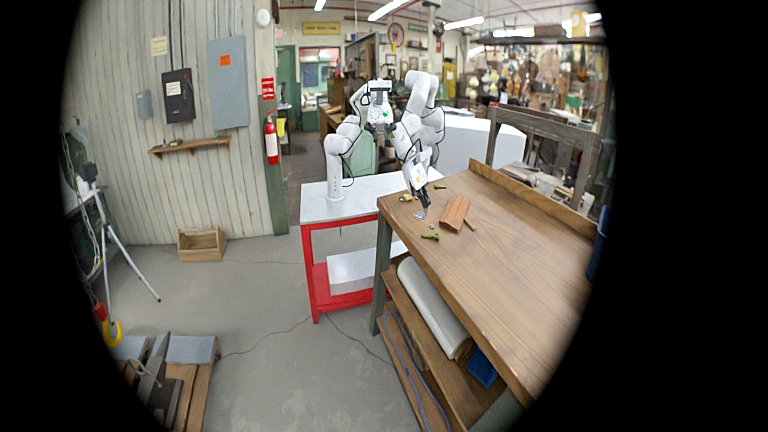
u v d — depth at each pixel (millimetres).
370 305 1273
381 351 970
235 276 1466
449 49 7483
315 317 1142
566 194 721
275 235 1975
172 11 1272
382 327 954
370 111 725
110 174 1293
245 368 849
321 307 1142
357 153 2665
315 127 6070
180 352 728
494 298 370
